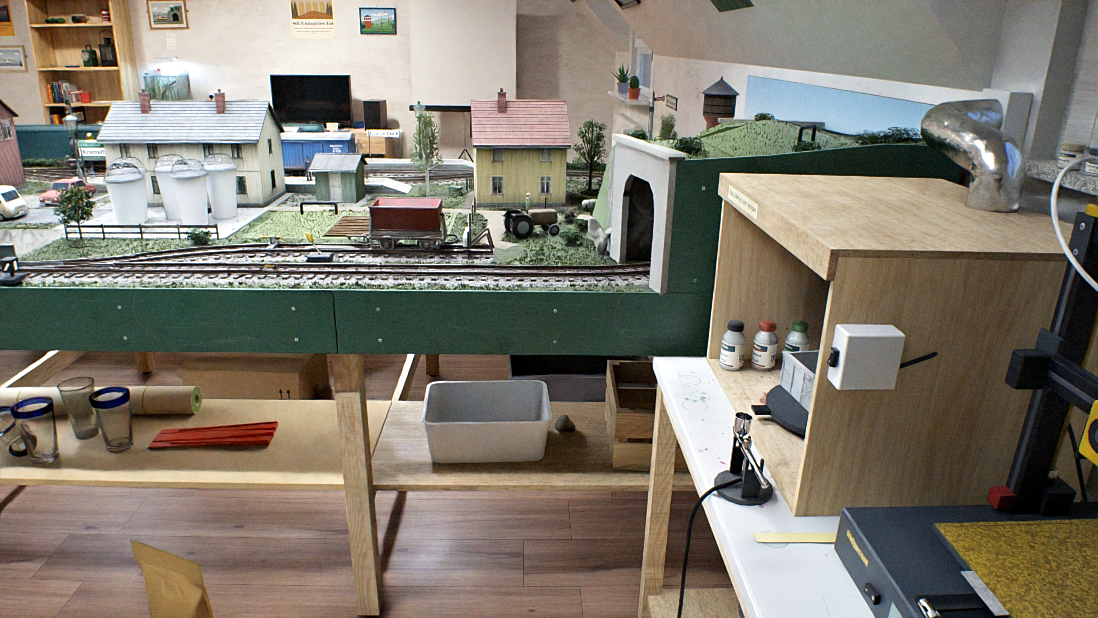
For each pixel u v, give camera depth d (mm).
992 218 990
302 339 1439
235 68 6727
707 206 1370
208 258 1592
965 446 912
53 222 1890
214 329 1426
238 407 2007
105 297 1396
